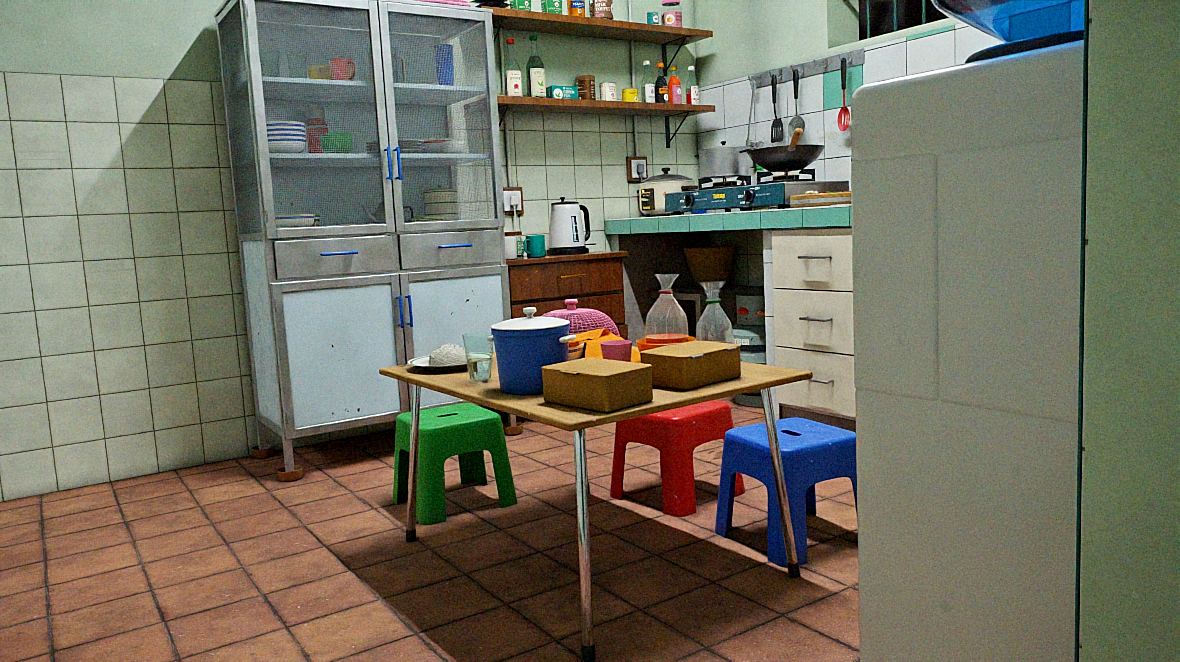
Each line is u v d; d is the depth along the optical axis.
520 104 3.428
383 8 2.817
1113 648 0.608
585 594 1.510
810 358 2.982
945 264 0.862
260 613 1.787
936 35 3.070
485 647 1.589
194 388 2.991
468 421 2.336
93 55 2.757
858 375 0.969
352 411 2.857
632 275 3.957
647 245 3.994
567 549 2.049
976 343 0.843
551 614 1.710
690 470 2.252
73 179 2.747
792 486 1.878
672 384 1.656
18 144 2.659
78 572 2.070
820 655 1.496
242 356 3.074
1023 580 0.829
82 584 1.994
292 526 2.320
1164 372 0.561
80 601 1.897
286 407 2.729
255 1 2.749
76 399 2.793
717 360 1.690
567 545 2.075
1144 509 0.580
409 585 1.888
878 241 0.926
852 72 3.390
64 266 2.749
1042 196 0.773
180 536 2.288
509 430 3.199
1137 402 0.577
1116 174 0.572
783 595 1.740
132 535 2.316
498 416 2.387
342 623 1.720
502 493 2.380
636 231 3.724
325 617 1.751
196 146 2.942
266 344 2.855
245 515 2.435
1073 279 0.758
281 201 3.074
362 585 1.902
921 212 0.879
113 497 2.682
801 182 3.138
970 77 0.819
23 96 2.658
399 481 2.510
